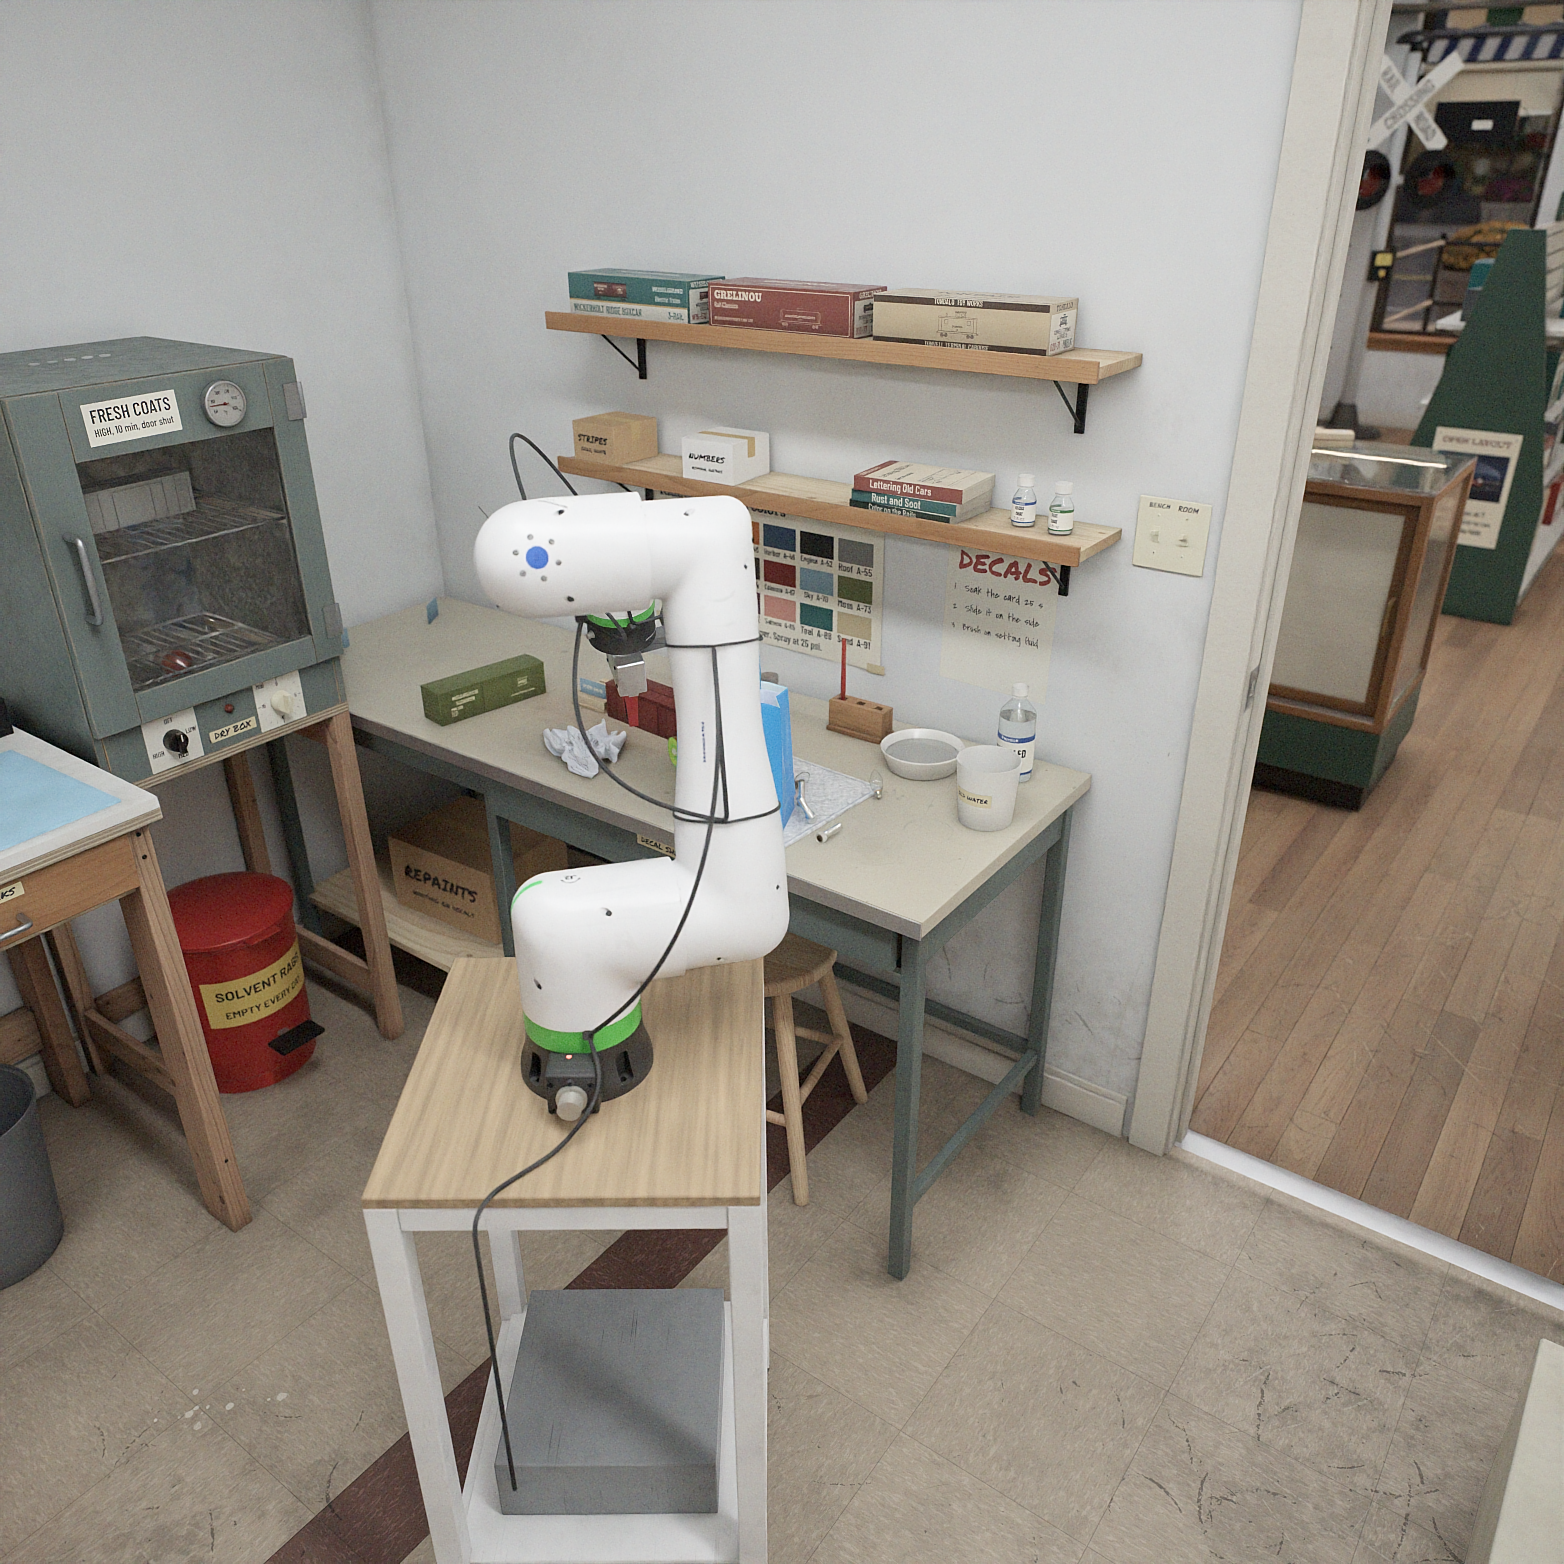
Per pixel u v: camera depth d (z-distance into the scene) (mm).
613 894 1375
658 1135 1391
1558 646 4898
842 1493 1850
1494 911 3227
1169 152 1802
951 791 2183
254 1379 2028
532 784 2238
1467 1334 2088
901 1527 1804
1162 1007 2325
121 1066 2721
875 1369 2037
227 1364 2053
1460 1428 1936
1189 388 1906
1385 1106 2581
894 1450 1910
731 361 2386
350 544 2906
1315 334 1803
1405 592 3362
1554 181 7617
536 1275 2210
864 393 2241
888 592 2368
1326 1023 2824
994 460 2140
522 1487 1642
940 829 2063
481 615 3014
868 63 2015
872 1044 2769
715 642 1347
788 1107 2300
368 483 2902
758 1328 1400
